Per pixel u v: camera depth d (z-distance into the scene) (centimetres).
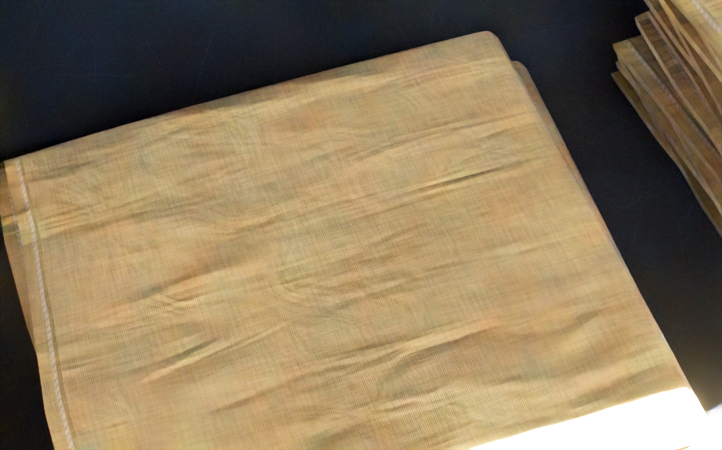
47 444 32.3
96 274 31.8
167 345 30.6
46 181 33.5
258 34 39.7
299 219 32.5
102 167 33.6
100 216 32.7
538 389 29.7
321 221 32.4
